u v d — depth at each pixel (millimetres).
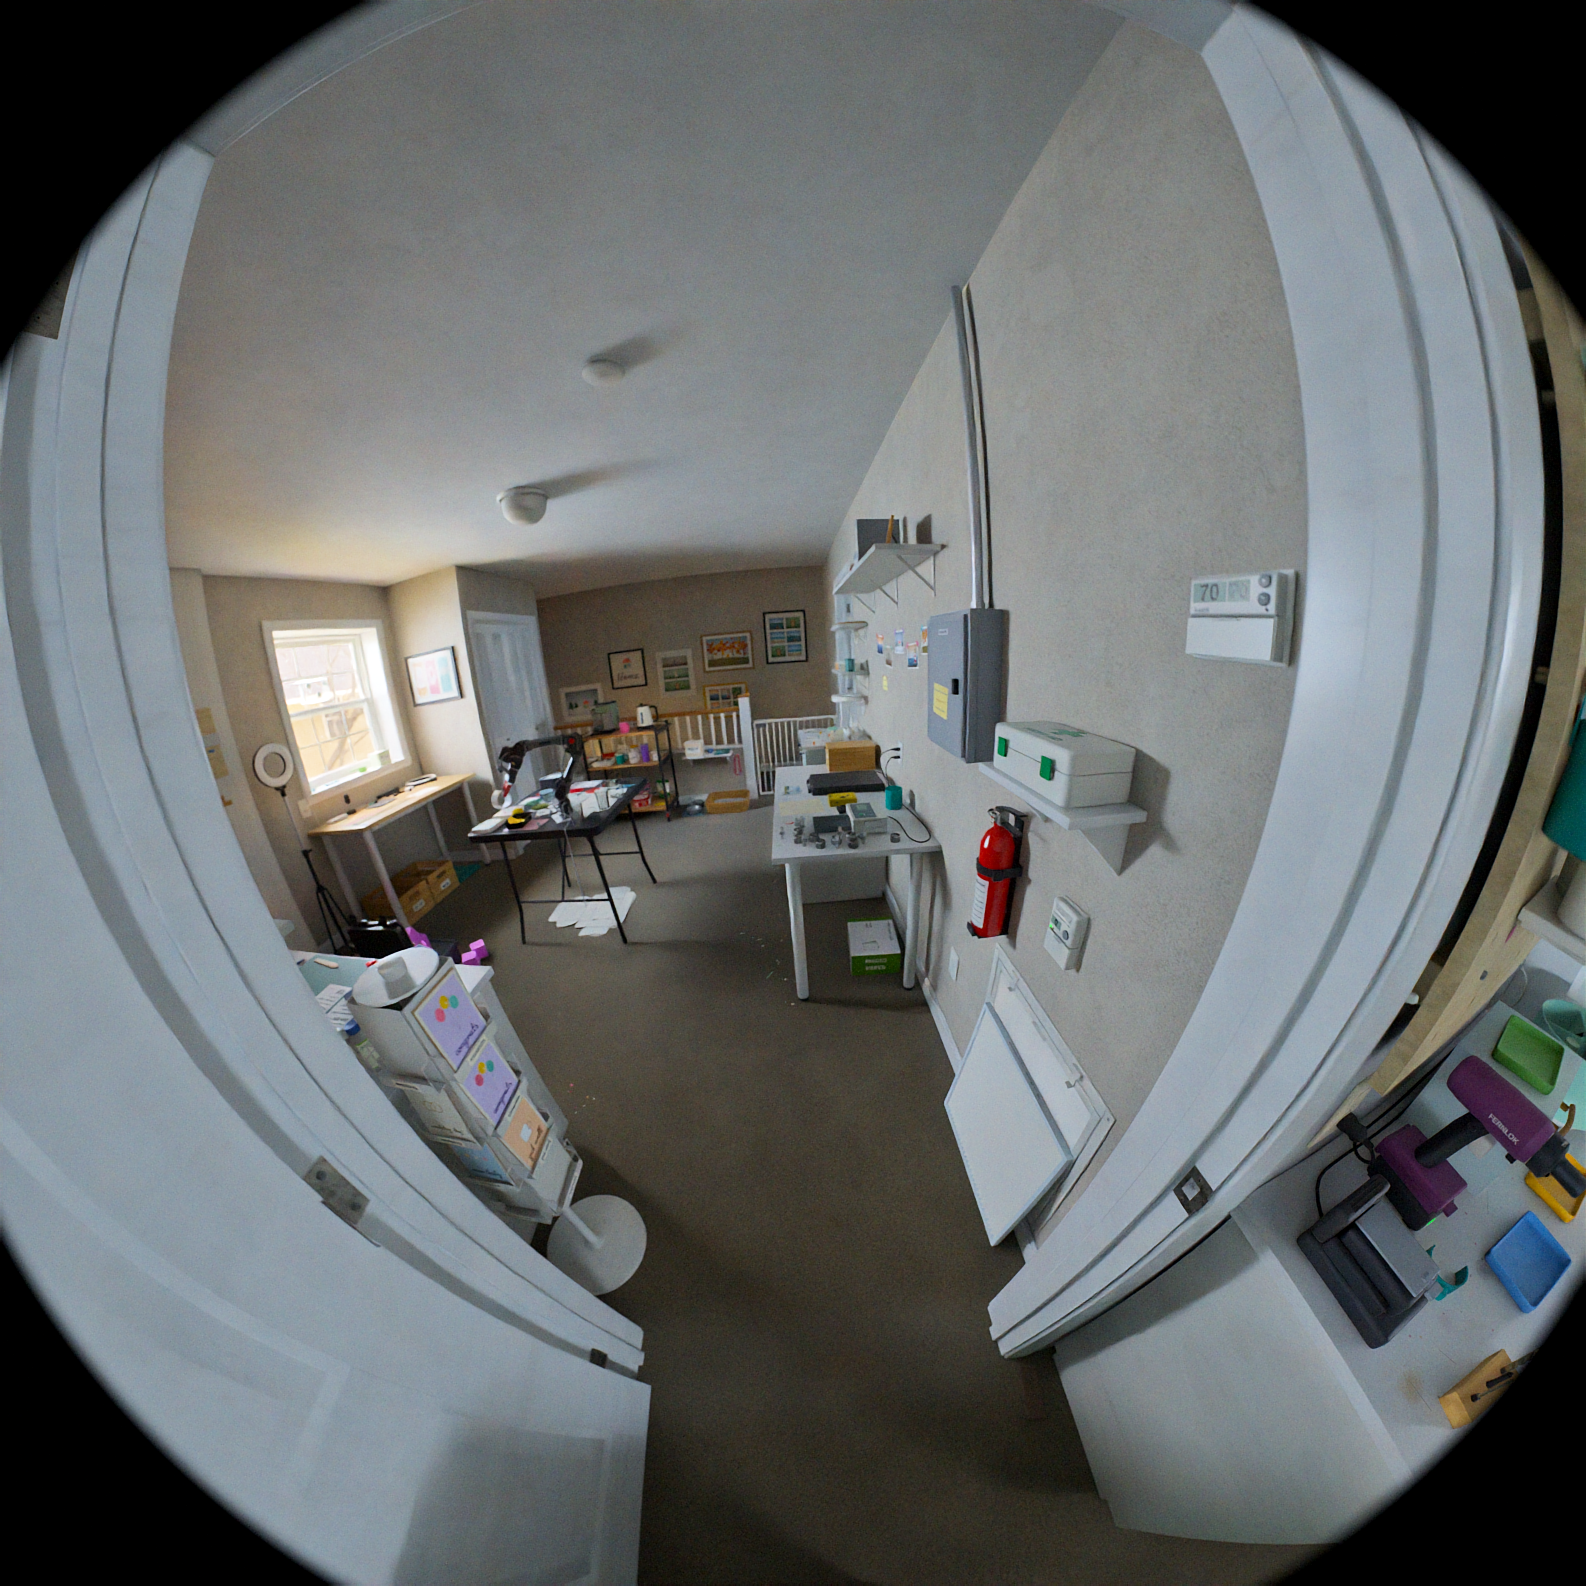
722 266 662
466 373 823
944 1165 1101
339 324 468
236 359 380
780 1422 502
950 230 552
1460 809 120
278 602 1687
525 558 2898
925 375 1096
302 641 2037
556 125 252
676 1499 335
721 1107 1357
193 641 1151
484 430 1142
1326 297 102
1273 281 177
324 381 605
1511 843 115
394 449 1048
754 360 1063
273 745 1645
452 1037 552
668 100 254
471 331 675
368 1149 279
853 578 1820
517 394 1000
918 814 1848
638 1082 1449
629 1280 799
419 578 2594
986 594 1018
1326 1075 191
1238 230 173
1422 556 115
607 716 3901
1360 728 175
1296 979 222
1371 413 112
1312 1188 265
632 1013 1796
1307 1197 260
